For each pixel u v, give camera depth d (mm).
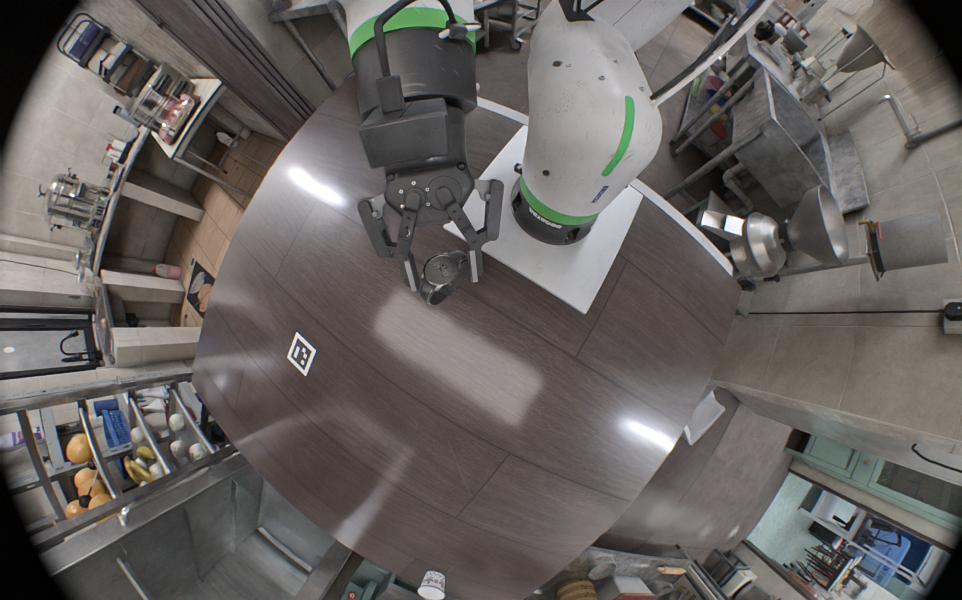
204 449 383
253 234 382
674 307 372
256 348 372
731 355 741
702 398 911
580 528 356
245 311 375
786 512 1009
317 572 290
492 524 358
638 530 1051
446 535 356
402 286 375
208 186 1164
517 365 370
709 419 913
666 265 375
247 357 371
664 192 1133
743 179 972
